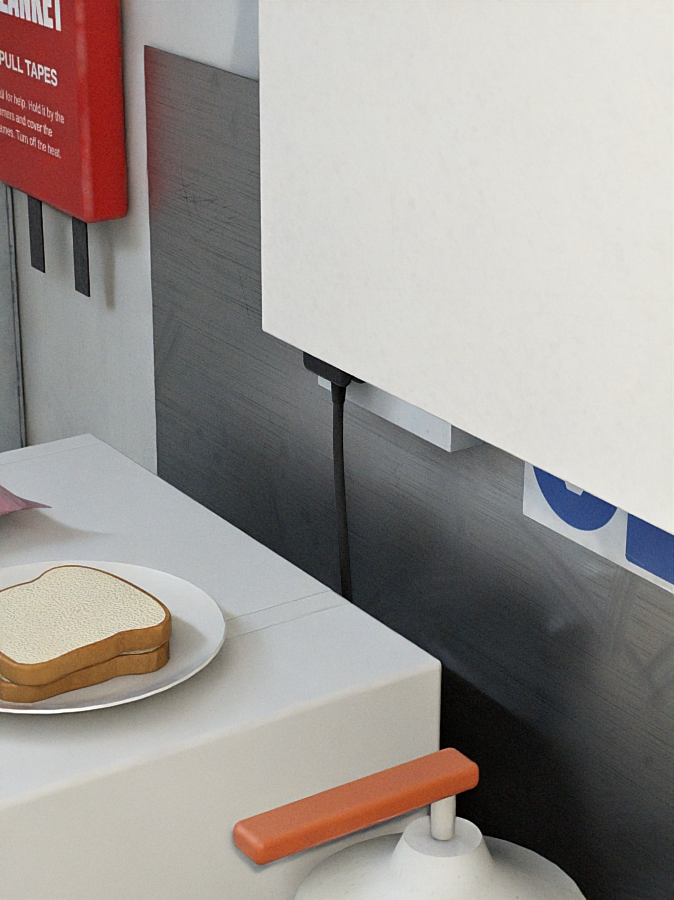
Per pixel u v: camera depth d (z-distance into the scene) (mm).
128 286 1638
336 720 1198
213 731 1152
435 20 726
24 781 1101
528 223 705
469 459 1283
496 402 742
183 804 1152
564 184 685
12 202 1791
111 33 1546
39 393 1828
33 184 1651
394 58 751
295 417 1451
